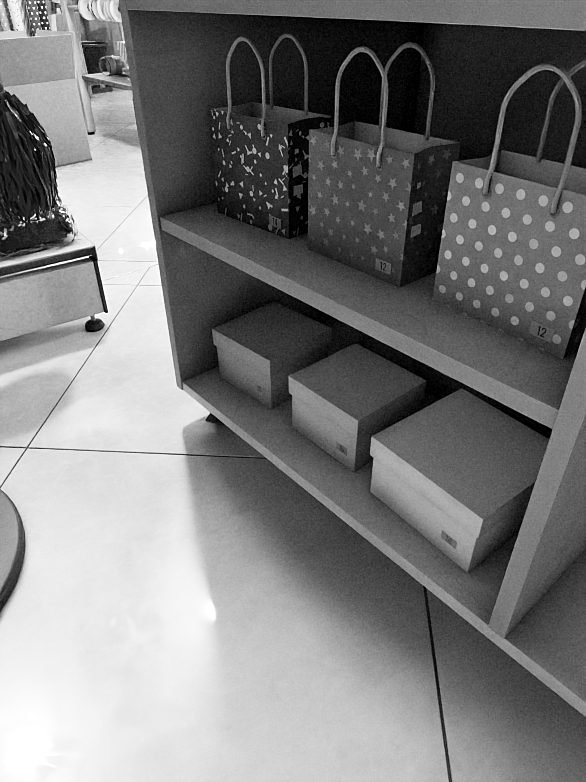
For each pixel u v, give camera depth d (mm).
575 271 436
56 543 752
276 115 721
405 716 572
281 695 590
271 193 686
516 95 861
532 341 488
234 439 922
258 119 650
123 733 560
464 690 592
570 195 418
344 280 598
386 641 637
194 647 633
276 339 849
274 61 778
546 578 564
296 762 538
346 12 416
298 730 562
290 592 690
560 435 417
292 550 741
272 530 768
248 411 854
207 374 936
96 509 801
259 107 737
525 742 551
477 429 675
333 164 588
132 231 1702
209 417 932
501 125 441
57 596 687
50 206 979
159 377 1069
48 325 1151
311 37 800
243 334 861
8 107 888
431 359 491
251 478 849
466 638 640
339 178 589
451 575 616
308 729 562
